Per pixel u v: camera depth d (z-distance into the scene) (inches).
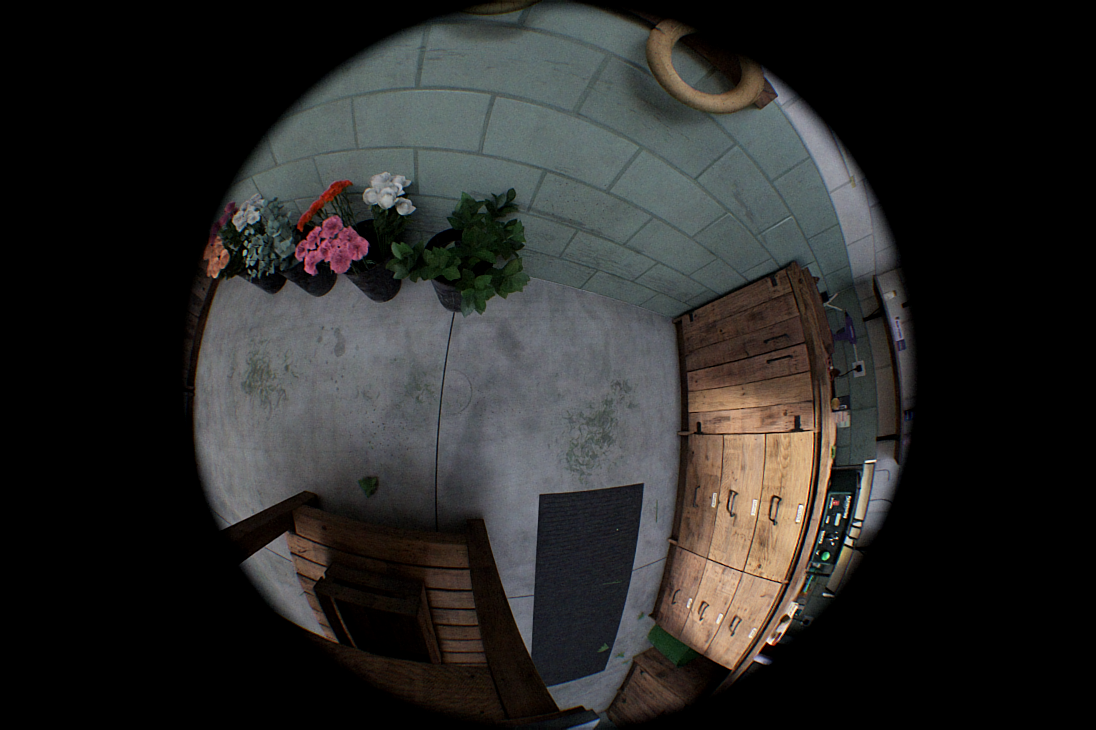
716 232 26.87
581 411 43.69
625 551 41.04
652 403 50.07
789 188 14.15
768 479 27.21
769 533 23.06
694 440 45.34
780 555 18.96
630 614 38.14
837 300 27.30
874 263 12.60
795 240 21.55
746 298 36.16
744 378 36.06
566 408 42.77
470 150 18.60
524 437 39.18
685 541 39.64
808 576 16.19
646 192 23.37
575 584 36.00
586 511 40.10
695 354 48.48
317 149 11.05
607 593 37.57
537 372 42.14
